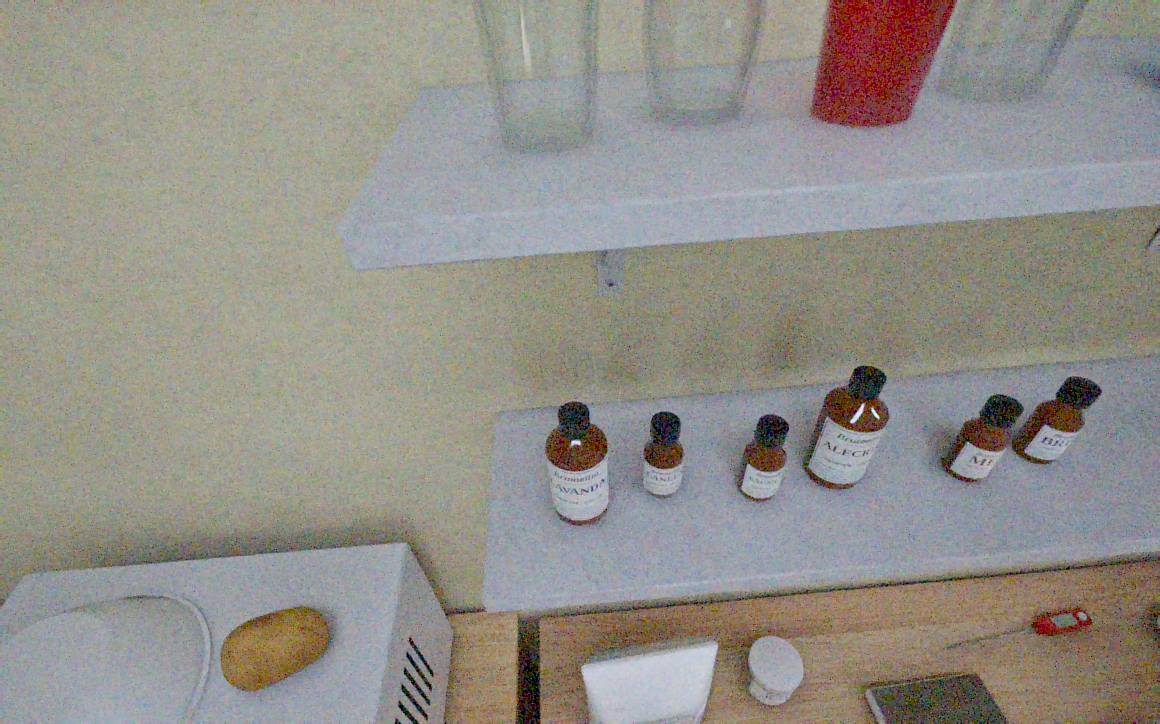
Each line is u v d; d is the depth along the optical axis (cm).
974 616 80.2
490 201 20.0
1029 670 74.3
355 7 31.1
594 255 43.1
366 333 46.7
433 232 19.6
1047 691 72.2
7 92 32.7
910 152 21.4
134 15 30.7
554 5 31.7
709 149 22.8
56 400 49.4
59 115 33.8
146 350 46.3
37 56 31.6
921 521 42.0
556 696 75.2
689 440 49.7
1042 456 44.7
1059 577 83.9
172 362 47.4
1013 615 80.0
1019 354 53.7
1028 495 43.2
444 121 28.1
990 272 46.7
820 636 79.3
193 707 48.9
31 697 43.9
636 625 82.0
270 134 35.4
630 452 49.0
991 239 44.5
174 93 33.5
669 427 40.2
